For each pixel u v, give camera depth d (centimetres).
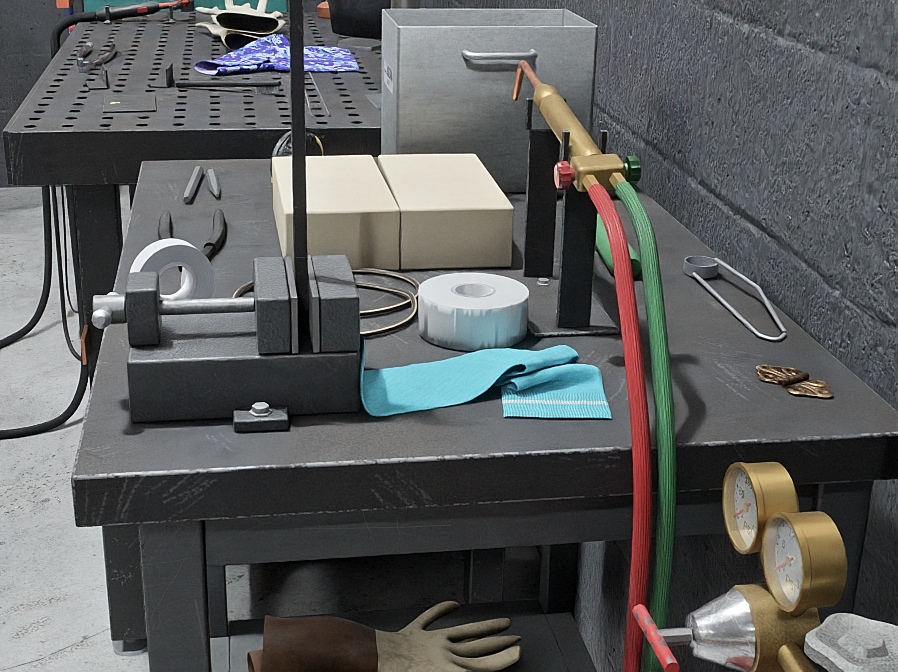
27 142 177.0
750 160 141.4
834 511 103.0
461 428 96.9
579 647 189.7
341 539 97.8
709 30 151.9
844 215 120.2
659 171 171.6
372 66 230.1
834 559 70.9
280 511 91.9
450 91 154.0
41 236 434.1
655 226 147.6
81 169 179.4
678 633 77.2
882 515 115.2
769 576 75.3
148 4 273.4
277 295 95.1
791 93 130.5
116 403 99.7
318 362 96.9
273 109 193.6
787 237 132.7
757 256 140.5
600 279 129.8
